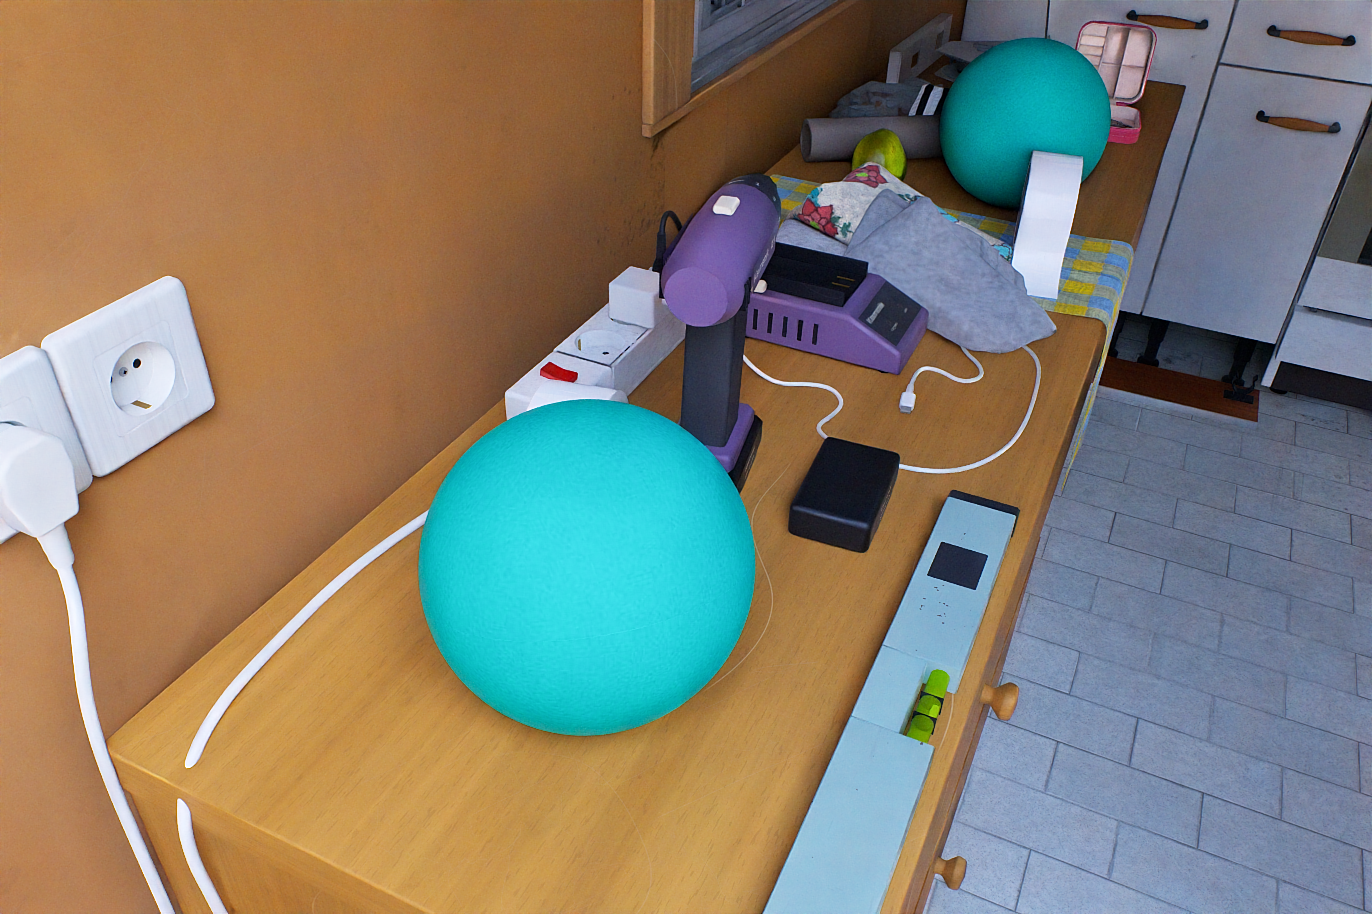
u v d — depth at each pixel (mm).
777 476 808
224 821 568
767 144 1368
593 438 529
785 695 635
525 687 519
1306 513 2033
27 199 501
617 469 518
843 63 1560
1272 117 2000
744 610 560
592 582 499
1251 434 2244
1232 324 2260
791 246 987
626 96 998
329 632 666
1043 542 1943
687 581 516
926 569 695
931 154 1337
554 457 520
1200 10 1988
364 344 752
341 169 684
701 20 1088
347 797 570
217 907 623
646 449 532
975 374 935
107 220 542
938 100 1373
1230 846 1443
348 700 623
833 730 615
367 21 669
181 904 682
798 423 866
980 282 984
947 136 1178
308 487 740
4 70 476
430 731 606
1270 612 1812
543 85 867
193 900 668
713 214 694
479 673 529
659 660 518
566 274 987
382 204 729
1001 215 1216
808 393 903
